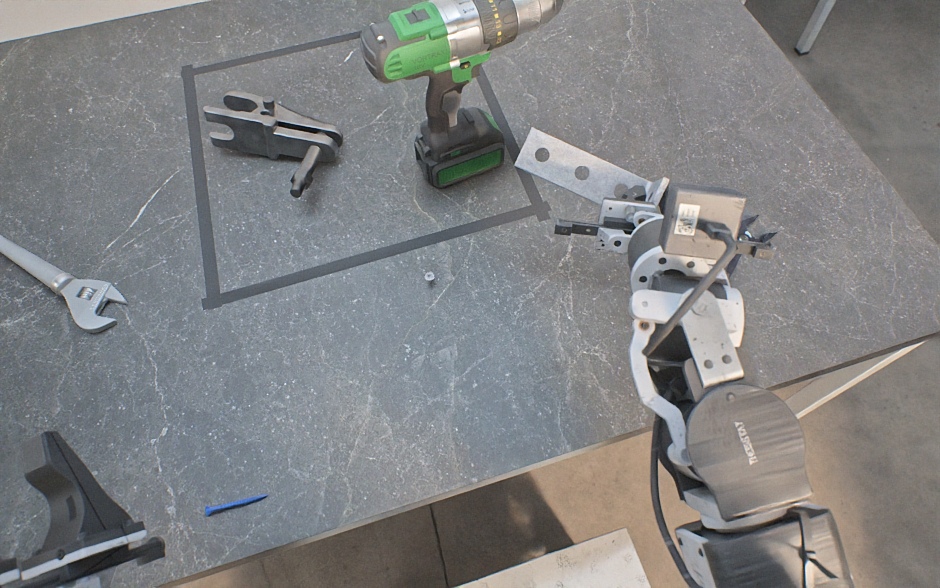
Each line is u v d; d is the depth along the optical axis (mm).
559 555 825
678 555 360
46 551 335
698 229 363
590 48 869
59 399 625
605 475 1333
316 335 655
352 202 742
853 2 2092
